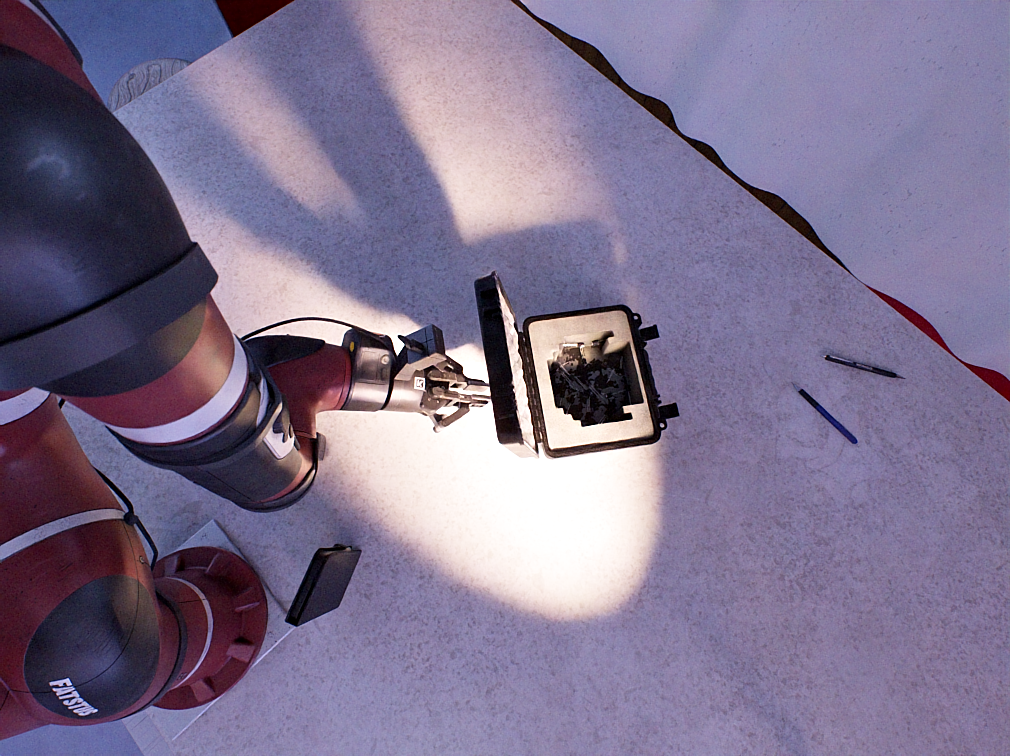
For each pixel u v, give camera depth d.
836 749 0.720
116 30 2.126
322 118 1.019
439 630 0.757
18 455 0.451
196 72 1.048
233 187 0.971
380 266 0.927
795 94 0.810
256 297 0.907
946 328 0.888
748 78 0.861
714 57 0.866
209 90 1.036
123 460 0.822
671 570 0.785
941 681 0.747
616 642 0.756
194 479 0.390
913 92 0.704
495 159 0.997
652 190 0.981
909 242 0.819
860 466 0.835
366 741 0.716
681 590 0.777
